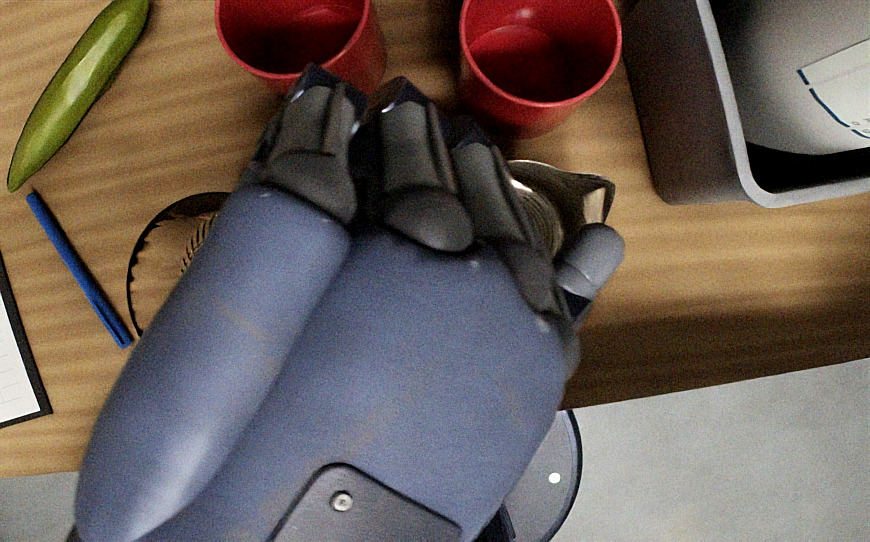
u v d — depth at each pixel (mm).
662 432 1289
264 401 80
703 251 362
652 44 285
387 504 84
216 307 75
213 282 75
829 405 1244
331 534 81
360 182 152
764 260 360
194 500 77
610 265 148
